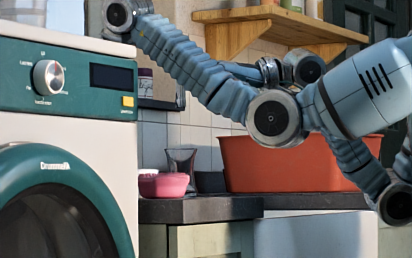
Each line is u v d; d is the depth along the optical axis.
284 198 2.735
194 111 3.166
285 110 1.732
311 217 2.239
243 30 3.185
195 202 1.823
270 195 2.753
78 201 1.583
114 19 1.853
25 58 1.529
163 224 1.808
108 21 1.859
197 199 1.831
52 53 1.586
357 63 1.692
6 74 1.490
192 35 3.172
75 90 1.634
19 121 1.518
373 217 2.575
